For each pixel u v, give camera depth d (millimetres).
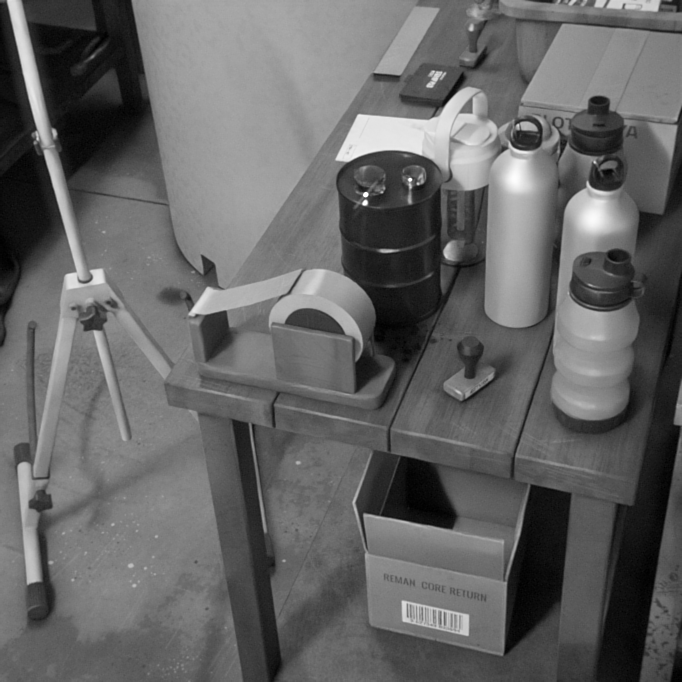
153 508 2442
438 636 1908
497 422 1362
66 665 2168
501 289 1459
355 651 1914
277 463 2519
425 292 1485
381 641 1926
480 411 1377
